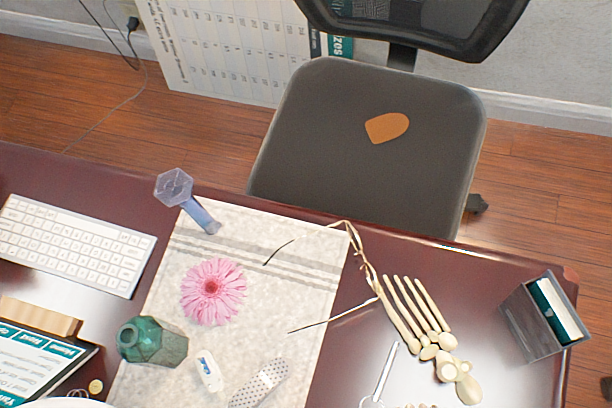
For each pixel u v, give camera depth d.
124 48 2.032
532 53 1.495
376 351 0.852
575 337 0.669
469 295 0.863
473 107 1.277
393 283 0.885
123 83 2.039
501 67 1.581
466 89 1.299
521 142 1.762
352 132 1.301
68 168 1.036
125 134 1.961
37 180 1.036
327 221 0.936
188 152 1.904
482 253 0.885
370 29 1.315
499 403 0.806
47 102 2.050
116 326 0.918
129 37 1.961
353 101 1.326
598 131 1.721
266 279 0.910
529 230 1.662
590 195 1.676
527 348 0.791
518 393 0.807
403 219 1.201
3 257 0.976
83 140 1.974
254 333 0.881
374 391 0.832
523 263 0.871
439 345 0.843
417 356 0.842
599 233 1.633
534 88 1.631
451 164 1.235
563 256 1.623
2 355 0.851
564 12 1.335
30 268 0.975
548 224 1.661
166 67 1.910
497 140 1.775
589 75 1.519
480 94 1.710
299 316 0.882
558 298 0.686
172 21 1.725
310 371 0.850
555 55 1.480
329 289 0.891
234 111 1.938
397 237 0.911
